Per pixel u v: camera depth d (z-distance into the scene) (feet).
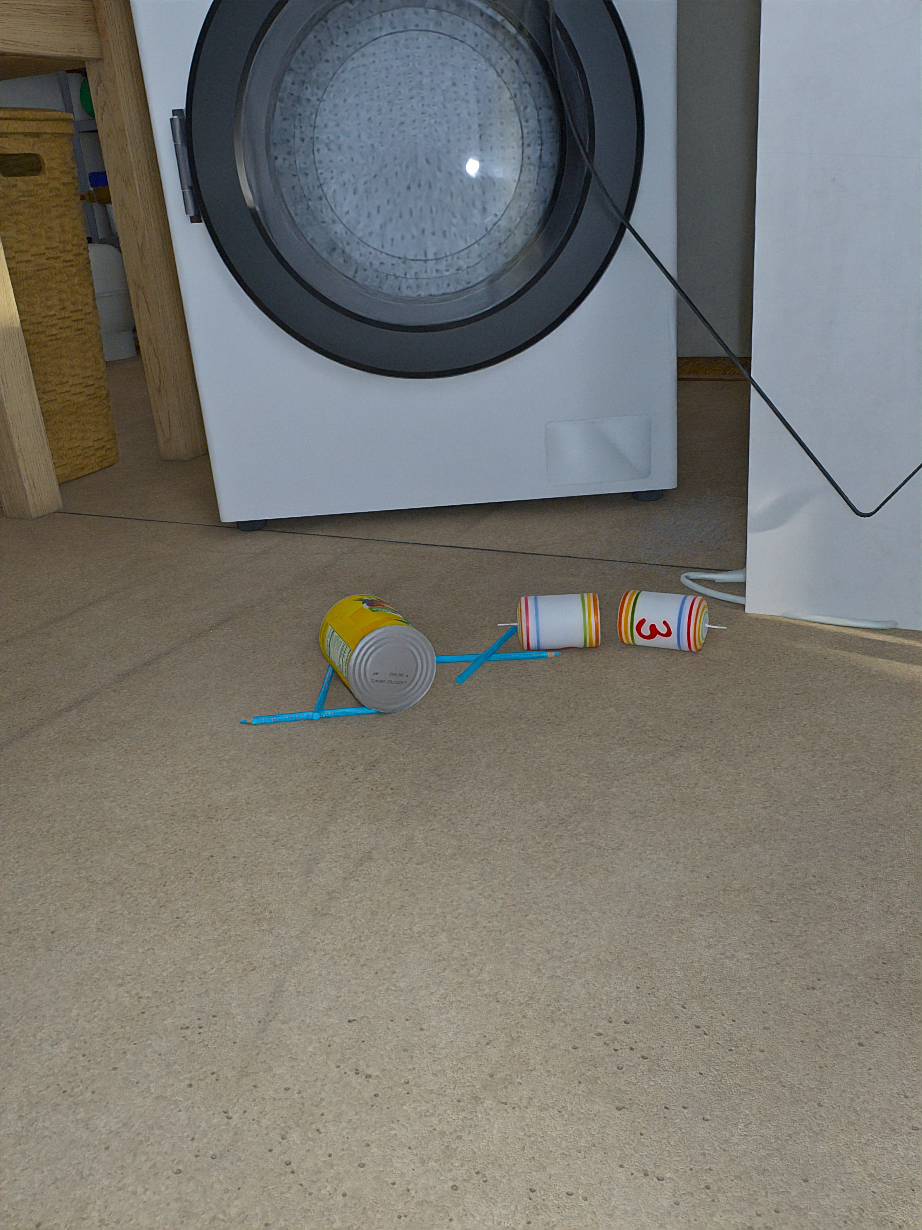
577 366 4.274
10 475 4.995
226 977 1.977
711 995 1.840
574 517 4.440
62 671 3.357
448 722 2.841
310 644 3.405
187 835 2.431
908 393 2.919
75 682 3.271
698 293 7.534
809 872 2.133
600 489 4.469
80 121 11.221
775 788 2.424
